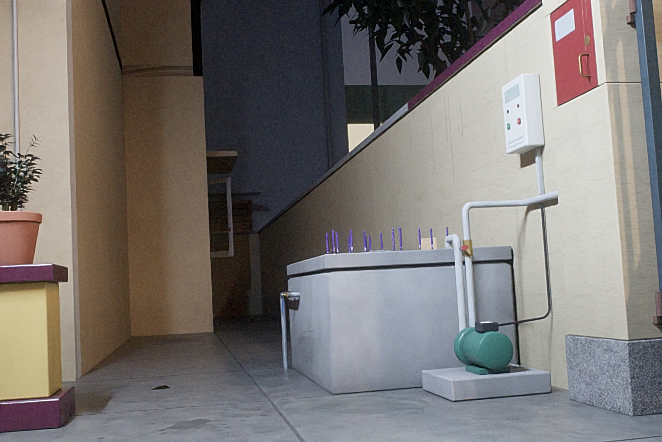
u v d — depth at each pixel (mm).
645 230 2364
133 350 6385
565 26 2617
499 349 2843
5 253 2763
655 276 2356
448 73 3966
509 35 3273
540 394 2826
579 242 2582
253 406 2924
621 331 2351
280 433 2344
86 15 5404
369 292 3182
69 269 4257
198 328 8797
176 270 8810
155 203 8833
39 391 2682
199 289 8838
